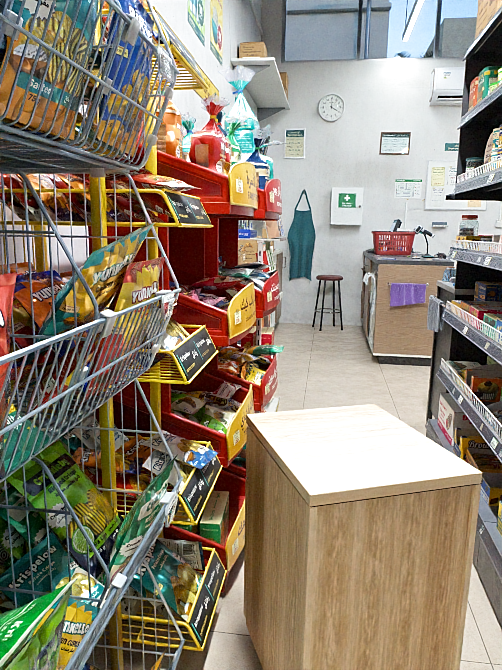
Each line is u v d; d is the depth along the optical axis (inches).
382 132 236.35
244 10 192.11
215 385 78.35
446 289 109.90
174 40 42.31
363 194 243.17
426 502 42.18
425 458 45.31
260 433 50.66
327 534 40.19
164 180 43.16
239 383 80.33
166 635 58.85
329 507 39.77
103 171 40.05
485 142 96.88
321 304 255.58
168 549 56.74
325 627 41.87
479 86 86.55
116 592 30.44
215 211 55.81
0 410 21.13
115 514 43.93
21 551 39.43
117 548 37.02
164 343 47.37
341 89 235.91
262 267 89.31
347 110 237.24
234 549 65.02
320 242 250.05
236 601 64.50
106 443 45.61
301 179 245.79
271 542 48.54
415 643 44.82
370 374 168.39
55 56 24.30
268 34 235.81
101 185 41.46
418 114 233.39
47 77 24.46
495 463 81.93
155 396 58.39
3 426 21.19
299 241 250.90
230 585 67.41
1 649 20.30
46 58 23.82
